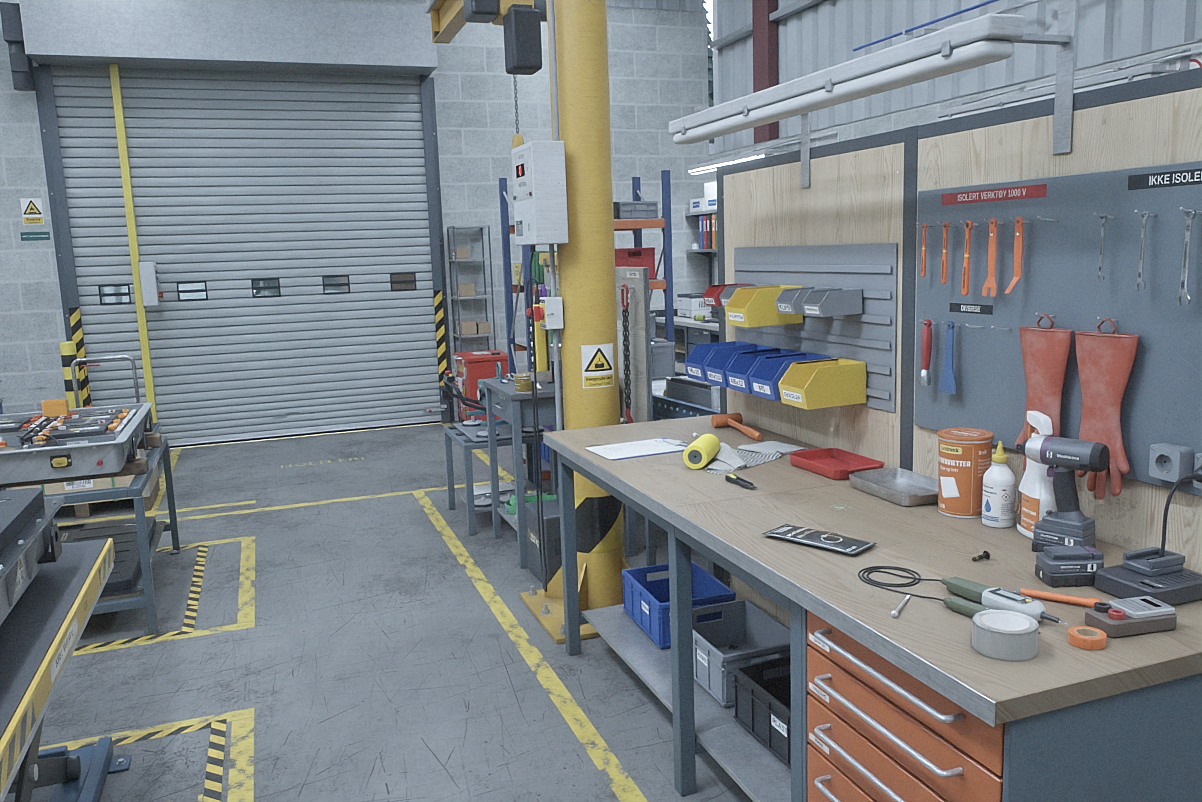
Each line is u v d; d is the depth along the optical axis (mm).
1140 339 1983
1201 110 1829
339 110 8330
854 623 1745
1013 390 2334
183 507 6236
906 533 2233
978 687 1458
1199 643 1585
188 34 7456
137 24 7326
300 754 3067
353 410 8717
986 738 1506
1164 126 1905
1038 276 2228
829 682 1934
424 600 4399
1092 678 1478
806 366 2991
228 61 7623
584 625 3976
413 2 8478
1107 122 2030
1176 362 1909
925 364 2573
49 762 2679
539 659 3717
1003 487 2229
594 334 3906
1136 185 1960
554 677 3556
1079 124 2099
